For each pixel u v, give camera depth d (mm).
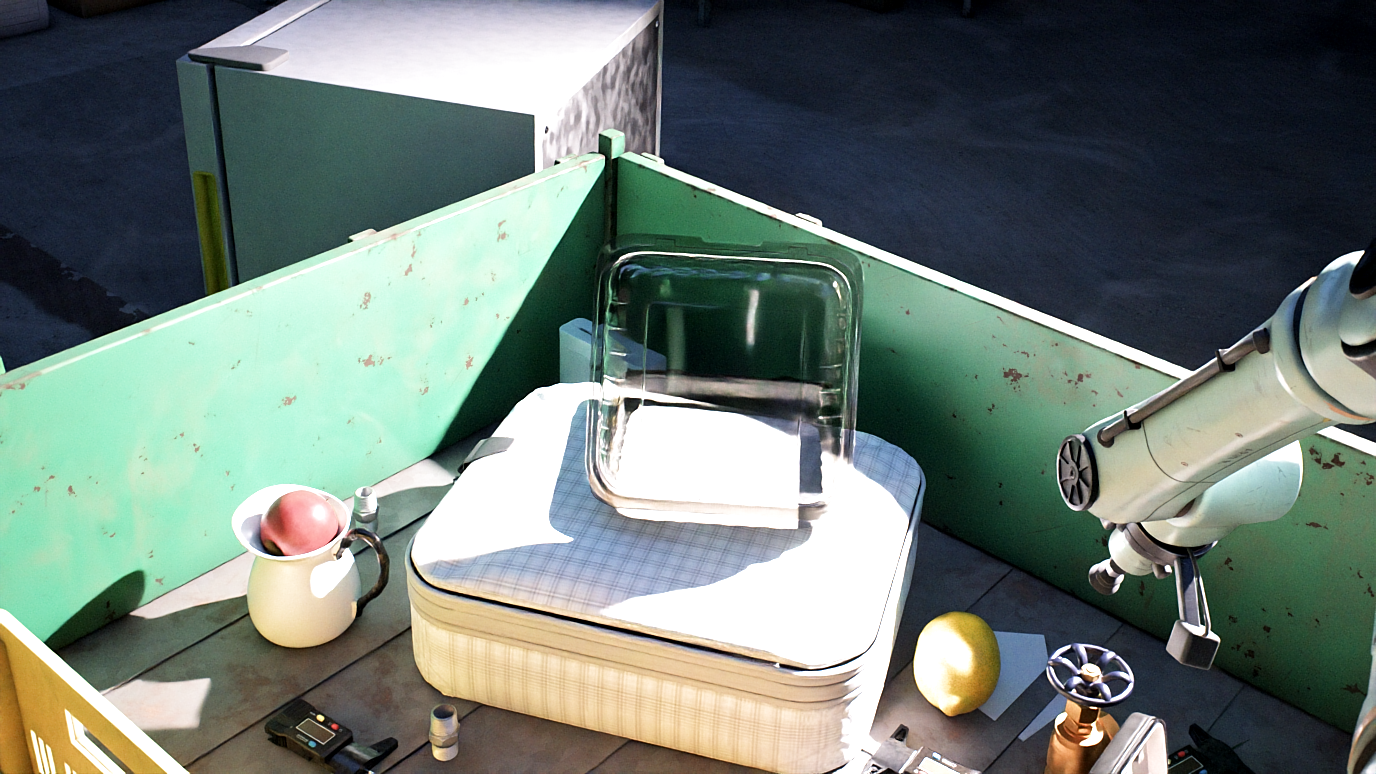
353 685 1292
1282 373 755
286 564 1289
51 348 2815
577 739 1251
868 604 1231
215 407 1350
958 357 1443
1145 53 4737
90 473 1270
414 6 1996
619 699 1230
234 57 1759
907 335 1474
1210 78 4559
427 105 1711
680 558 1252
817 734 1205
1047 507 1433
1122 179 3825
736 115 4066
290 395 1414
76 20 4442
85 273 3079
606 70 1903
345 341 1445
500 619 1227
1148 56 4712
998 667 1288
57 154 3590
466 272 1544
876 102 4215
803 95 4231
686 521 1297
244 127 1786
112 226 3273
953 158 3885
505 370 1642
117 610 1339
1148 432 890
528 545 1261
